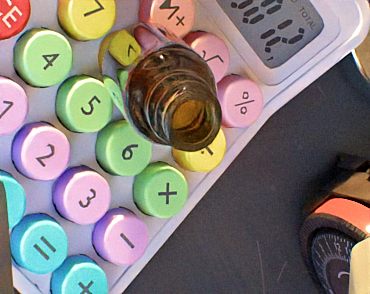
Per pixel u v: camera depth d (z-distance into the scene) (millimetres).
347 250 323
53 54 288
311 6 325
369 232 311
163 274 337
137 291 333
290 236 361
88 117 295
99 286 303
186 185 314
